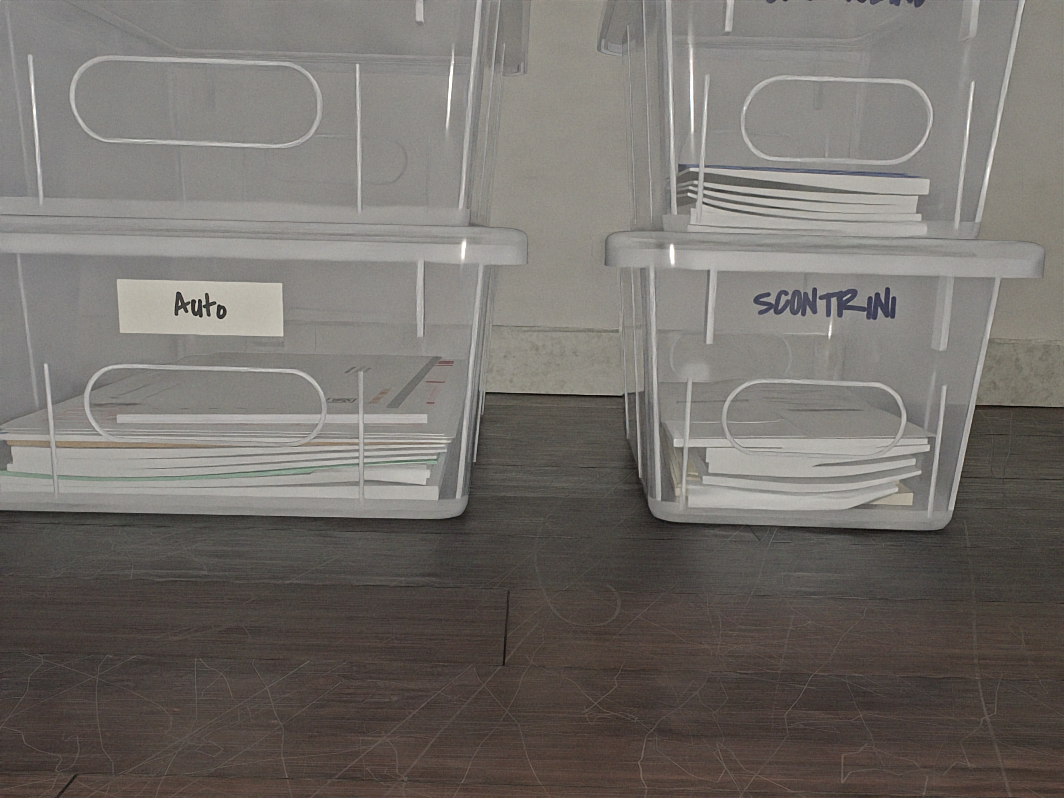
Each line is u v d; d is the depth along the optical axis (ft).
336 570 1.345
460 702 0.977
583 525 1.582
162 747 0.879
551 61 2.749
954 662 1.100
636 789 0.831
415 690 1.000
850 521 1.643
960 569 1.414
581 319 2.851
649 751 0.894
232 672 1.030
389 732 0.915
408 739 0.904
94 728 0.909
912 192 1.620
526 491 1.781
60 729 0.906
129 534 1.477
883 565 1.423
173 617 1.170
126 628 1.135
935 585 1.346
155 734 0.901
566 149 2.783
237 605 1.212
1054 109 2.760
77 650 1.073
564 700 0.987
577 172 2.791
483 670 1.049
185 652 1.075
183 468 1.633
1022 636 1.178
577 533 1.539
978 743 0.923
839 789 0.840
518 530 1.547
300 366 2.257
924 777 0.862
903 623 1.209
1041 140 2.773
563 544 1.482
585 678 1.037
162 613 1.181
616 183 2.795
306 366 2.259
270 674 1.027
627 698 0.995
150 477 1.631
